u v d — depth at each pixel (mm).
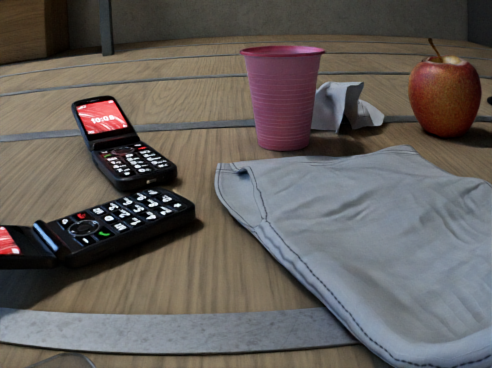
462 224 235
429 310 168
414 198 251
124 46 1470
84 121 394
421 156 352
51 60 1263
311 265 190
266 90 359
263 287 203
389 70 793
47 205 291
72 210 284
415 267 202
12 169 363
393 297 176
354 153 369
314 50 383
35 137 449
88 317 180
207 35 1621
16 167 367
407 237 226
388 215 241
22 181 335
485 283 175
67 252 209
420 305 172
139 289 203
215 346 164
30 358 154
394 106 524
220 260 225
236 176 320
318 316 179
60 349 160
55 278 210
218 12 1594
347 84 425
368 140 401
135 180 302
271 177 276
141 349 162
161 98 602
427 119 399
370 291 172
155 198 269
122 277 212
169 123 471
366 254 213
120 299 195
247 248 236
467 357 115
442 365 121
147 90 664
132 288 203
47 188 320
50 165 368
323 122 433
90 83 757
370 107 454
